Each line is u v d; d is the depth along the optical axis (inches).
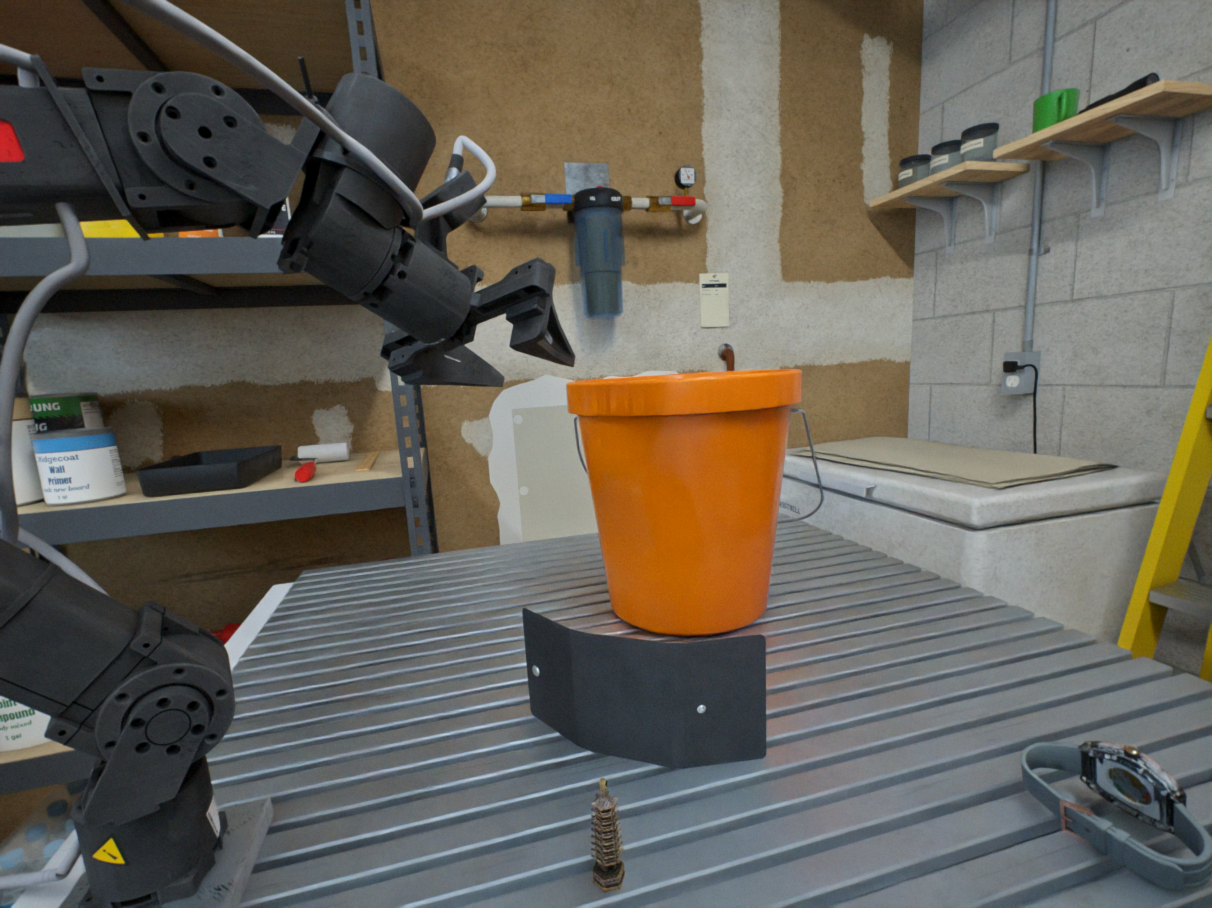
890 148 68.57
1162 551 41.06
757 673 16.17
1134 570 46.38
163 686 12.05
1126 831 13.47
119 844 11.83
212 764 18.13
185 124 10.91
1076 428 55.32
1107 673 19.89
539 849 13.94
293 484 41.43
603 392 22.21
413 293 14.48
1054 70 54.01
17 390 49.97
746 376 21.04
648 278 63.39
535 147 58.28
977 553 42.11
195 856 12.81
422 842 14.36
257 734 19.52
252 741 18.88
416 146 13.77
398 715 19.87
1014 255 59.47
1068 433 56.07
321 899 12.93
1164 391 48.28
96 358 51.48
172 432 53.89
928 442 62.24
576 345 62.47
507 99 56.92
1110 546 45.24
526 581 31.94
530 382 61.76
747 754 16.58
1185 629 48.53
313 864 13.89
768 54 63.00
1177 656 49.27
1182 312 46.59
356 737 18.77
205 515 39.21
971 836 13.59
